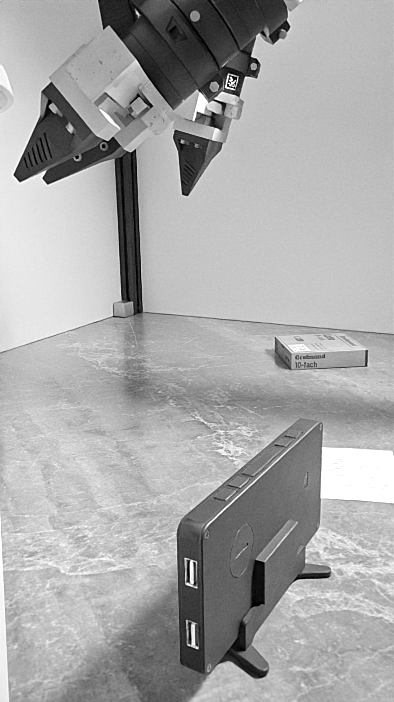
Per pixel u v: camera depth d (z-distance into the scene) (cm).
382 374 82.8
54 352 96.7
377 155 99.0
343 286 106.0
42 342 103.0
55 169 47.0
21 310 100.2
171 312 122.8
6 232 95.8
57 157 39.5
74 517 48.7
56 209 105.1
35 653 34.7
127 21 40.7
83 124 36.7
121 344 100.8
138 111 40.9
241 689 32.0
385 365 86.7
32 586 40.5
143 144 117.5
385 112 97.1
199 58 39.6
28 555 43.8
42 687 32.4
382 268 102.5
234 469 56.2
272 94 104.5
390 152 98.0
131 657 34.3
